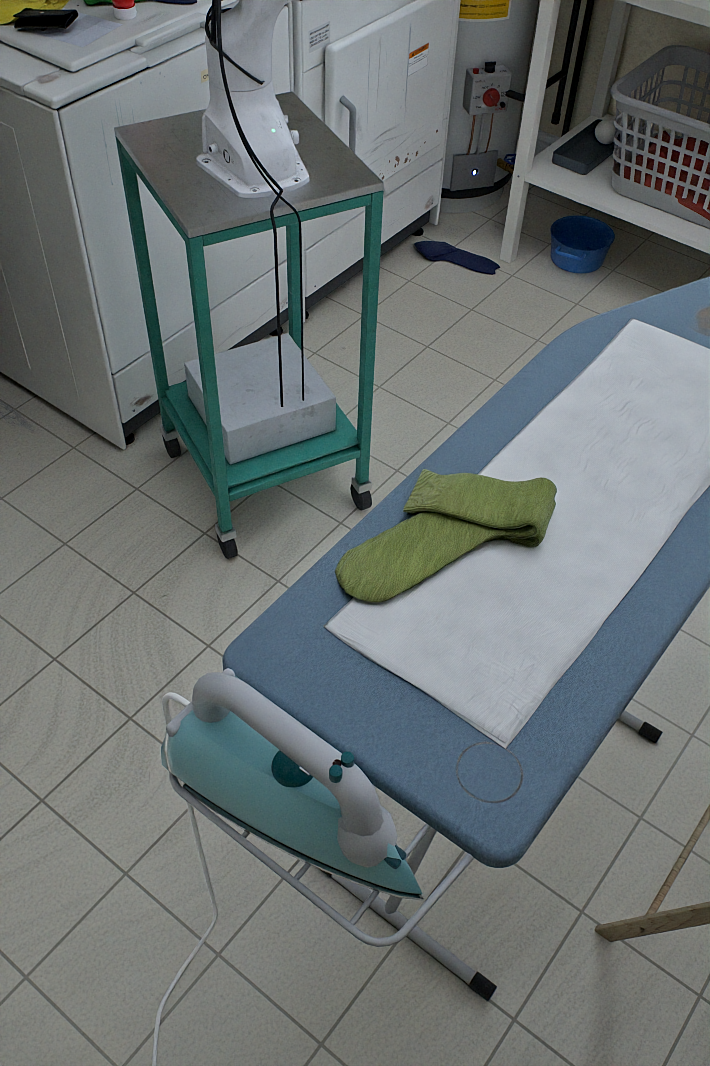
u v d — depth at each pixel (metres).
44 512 2.370
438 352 2.812
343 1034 1.628
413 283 3.030
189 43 2.016
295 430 2.202
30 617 2.166
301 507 2.403
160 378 2.310
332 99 2.398
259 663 1.058
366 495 2.353
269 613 1.102
